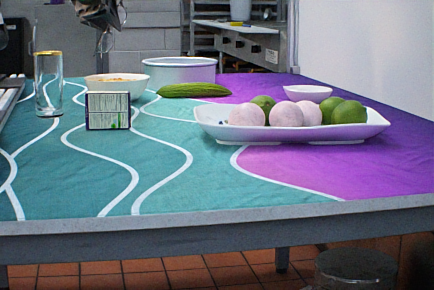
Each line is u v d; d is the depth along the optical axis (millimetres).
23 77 1660
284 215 770
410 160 984
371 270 1580
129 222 728
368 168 936
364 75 1646
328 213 783
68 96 1620
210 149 1050
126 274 2274
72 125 1243
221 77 2018
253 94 1661
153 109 1426
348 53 1736
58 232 712
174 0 4940
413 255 1611
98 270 2301
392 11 1467
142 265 2358
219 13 4431
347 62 1747
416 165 953
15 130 1194
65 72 6242
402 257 1675
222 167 938
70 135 1151
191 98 1586
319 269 1599
